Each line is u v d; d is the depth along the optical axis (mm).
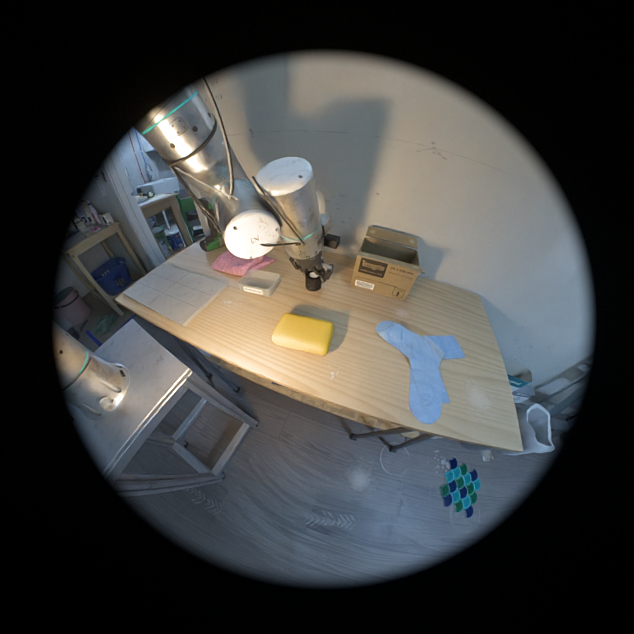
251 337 457
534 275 530
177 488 436
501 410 352
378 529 656
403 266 452
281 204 260
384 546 599
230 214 250
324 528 659
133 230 1153
